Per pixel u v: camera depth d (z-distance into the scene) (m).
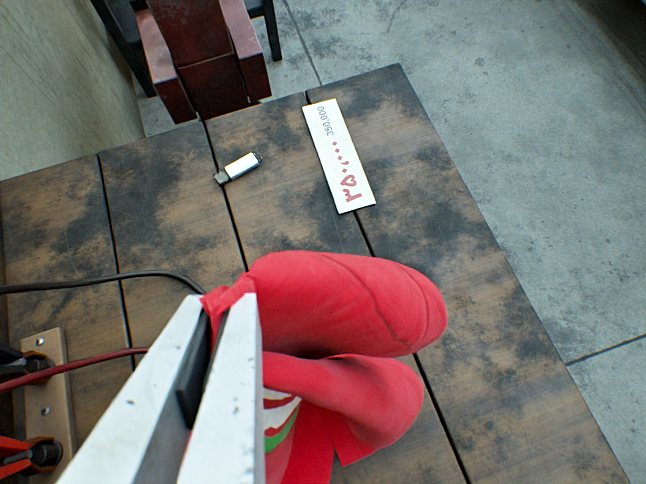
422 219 0.510
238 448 0.081
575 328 1.289
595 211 1.429
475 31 1.746
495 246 0.494
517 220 1.427
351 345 0.193
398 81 0.589
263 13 1.523
